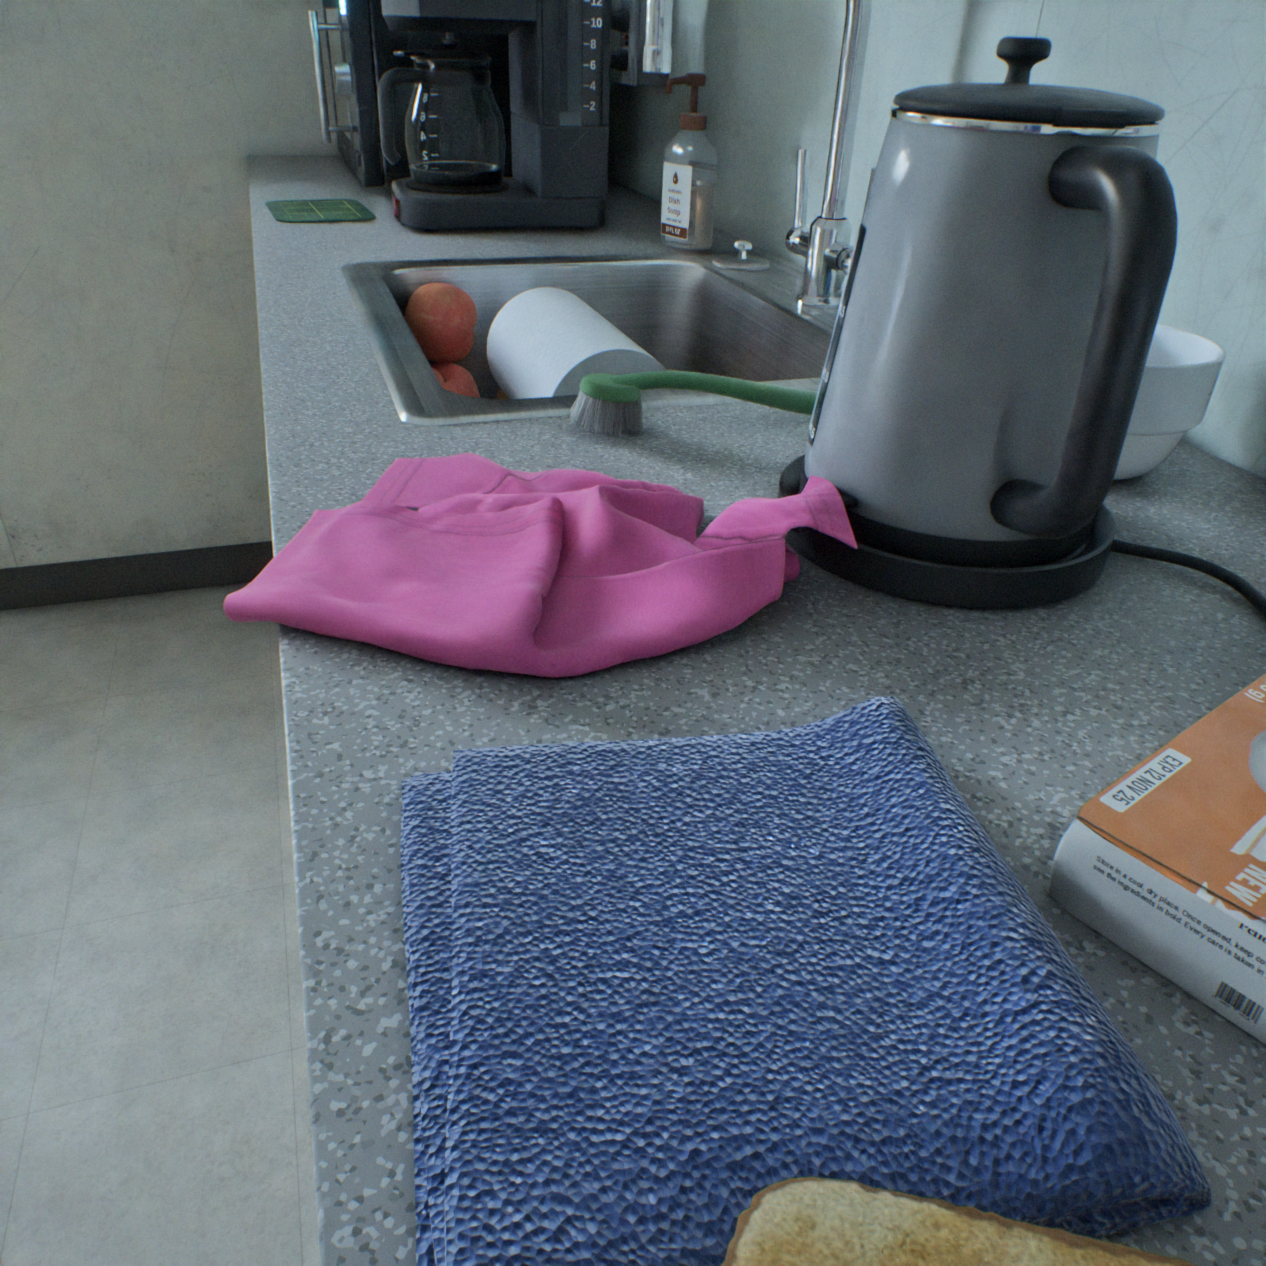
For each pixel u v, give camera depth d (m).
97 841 1.615
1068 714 0.422
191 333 2.053
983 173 0.426
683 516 0.519
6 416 2.022
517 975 0.281
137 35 1.782
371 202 1.499
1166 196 0.367
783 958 0.291
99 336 2.003
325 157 1.940
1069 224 0.427
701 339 1.204
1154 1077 0.275
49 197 1.861
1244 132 0.645
